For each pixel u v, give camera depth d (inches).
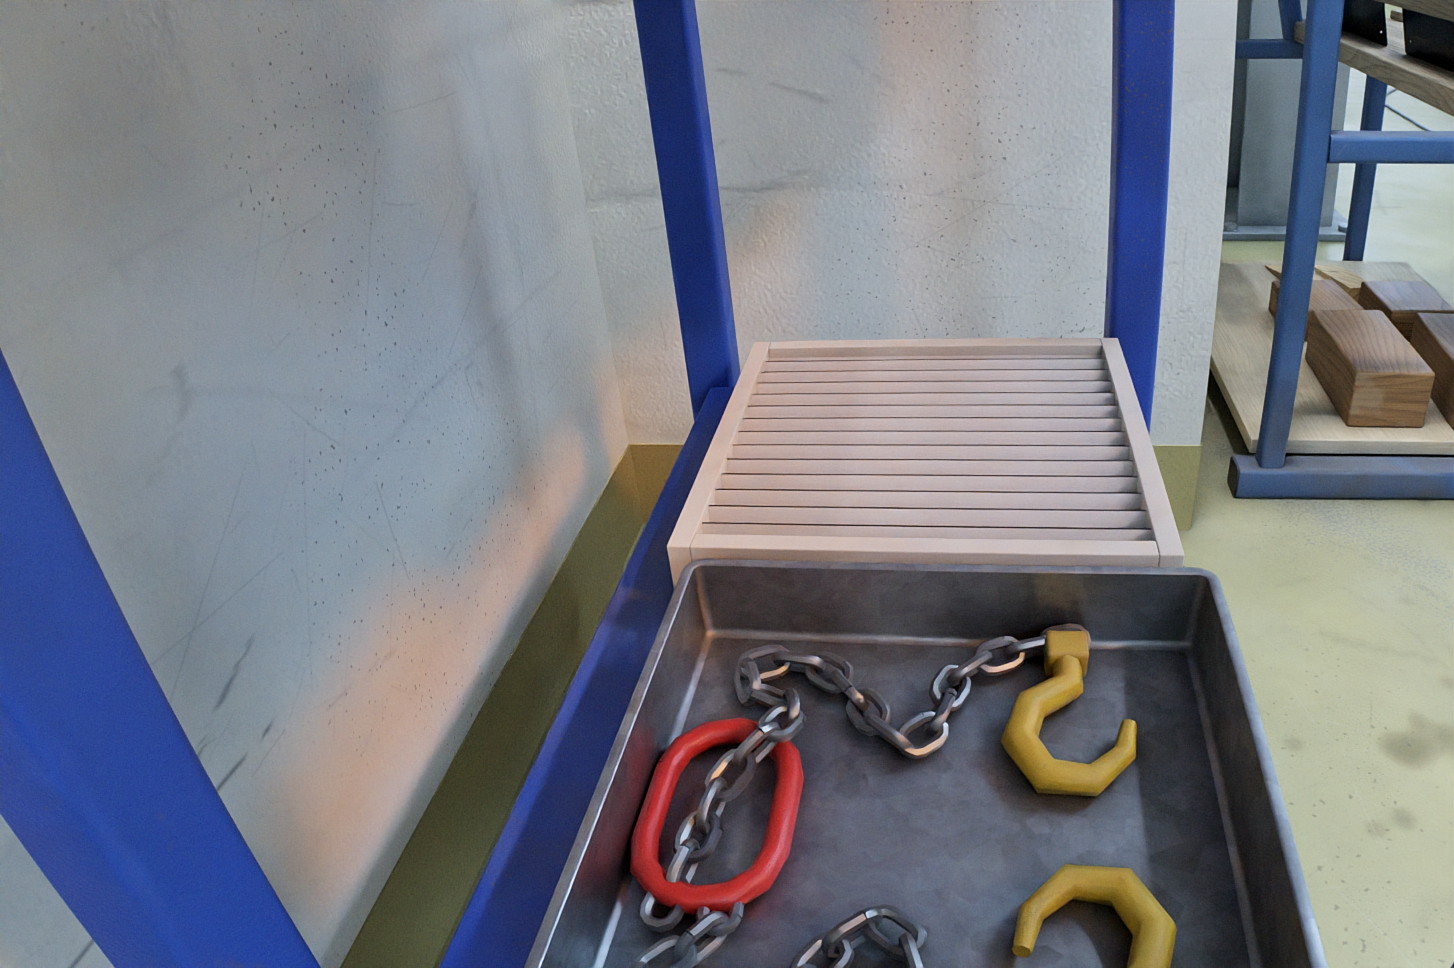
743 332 43.51
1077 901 15.67
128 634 9.13
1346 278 57.93
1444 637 35.00
